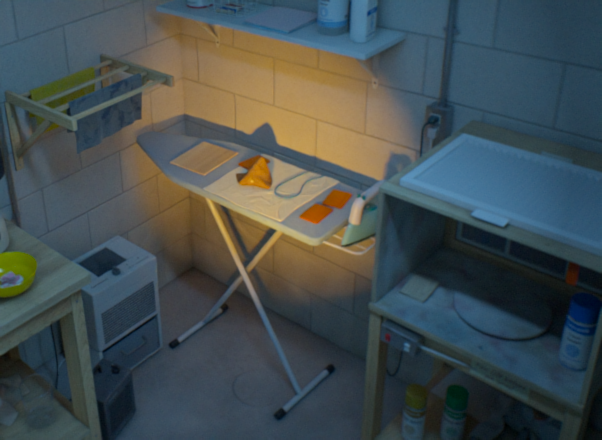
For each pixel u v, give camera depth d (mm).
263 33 2555
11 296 2243
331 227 2424
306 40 2432
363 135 2689
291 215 2506
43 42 2755
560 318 2074
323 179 2695
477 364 2005
